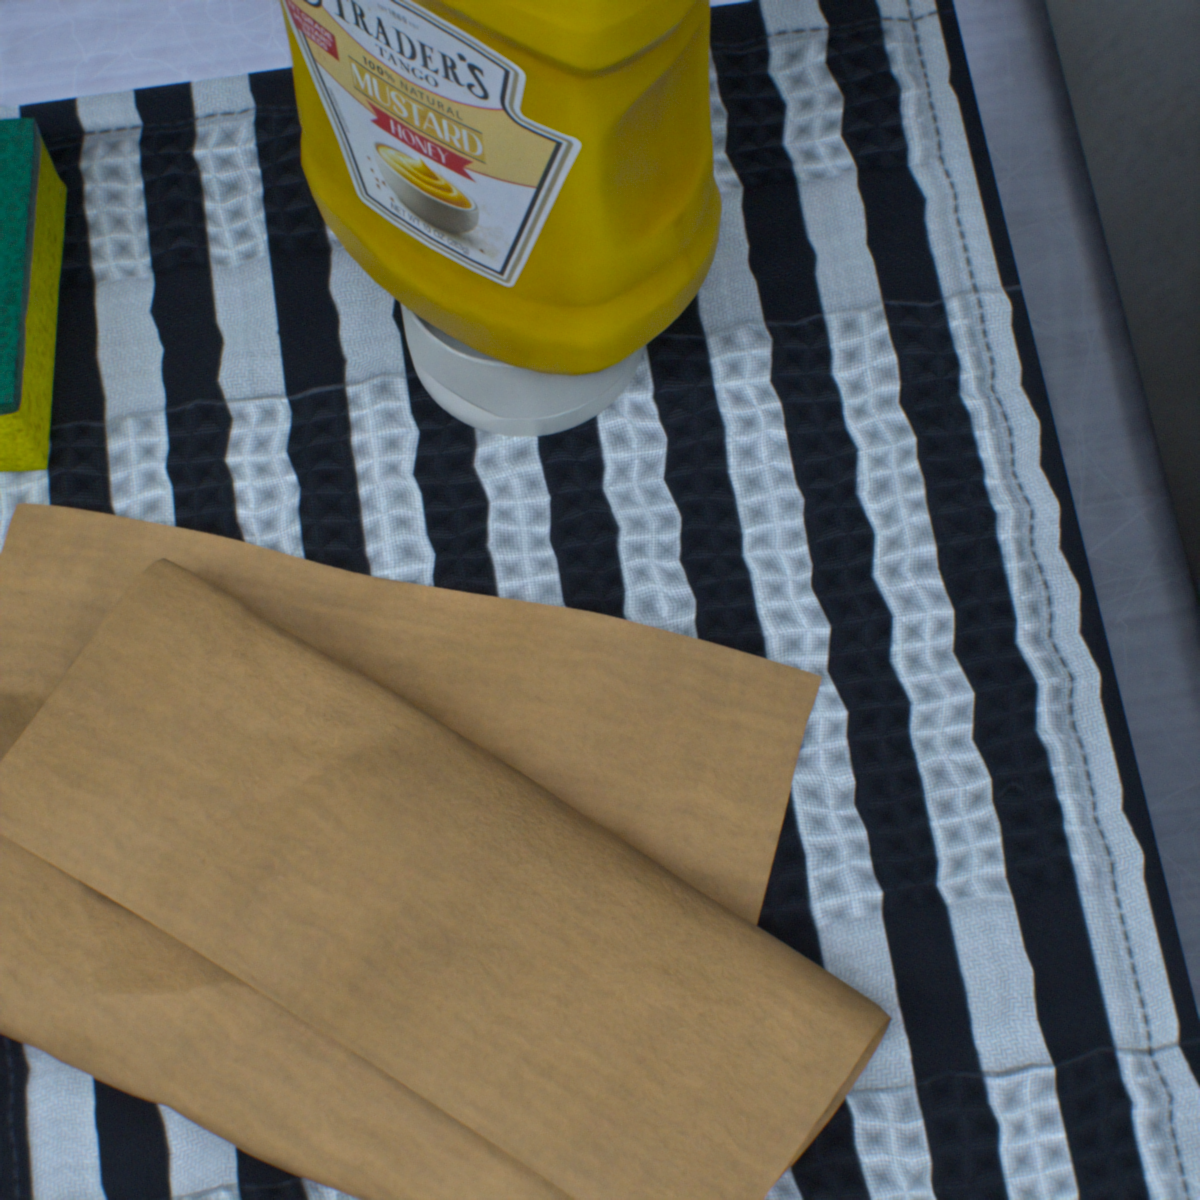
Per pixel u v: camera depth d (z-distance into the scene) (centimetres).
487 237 53.3
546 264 53.0
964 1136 52.8
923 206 60.8
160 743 54.1
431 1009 51.9
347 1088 52.1
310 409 59.4
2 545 58.5
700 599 57.4
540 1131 51.1
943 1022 53.7
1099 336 59.8
